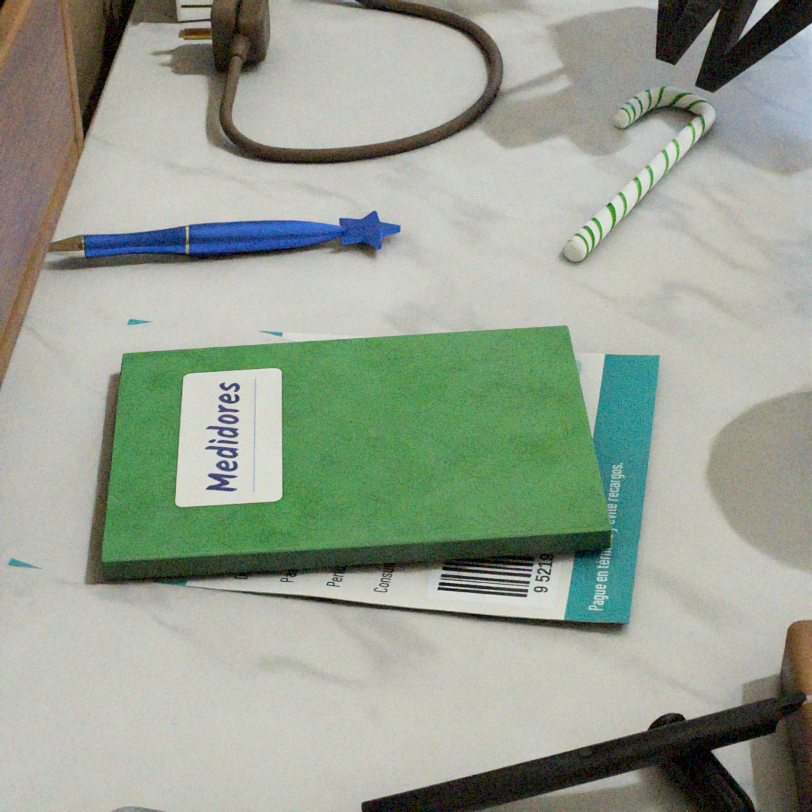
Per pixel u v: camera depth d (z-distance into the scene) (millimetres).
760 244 789
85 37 939
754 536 641
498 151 854
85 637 605
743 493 659
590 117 879
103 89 912
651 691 583
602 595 614
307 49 940
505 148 856
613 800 547
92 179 839
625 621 601
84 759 562
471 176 836
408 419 676
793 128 870
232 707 580
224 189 830
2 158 489
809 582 621
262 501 642
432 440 665
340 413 680
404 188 828
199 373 703
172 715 577
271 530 629
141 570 623
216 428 675
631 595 613
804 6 843
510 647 600
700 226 801
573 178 834
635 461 670
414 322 745
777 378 713
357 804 547
